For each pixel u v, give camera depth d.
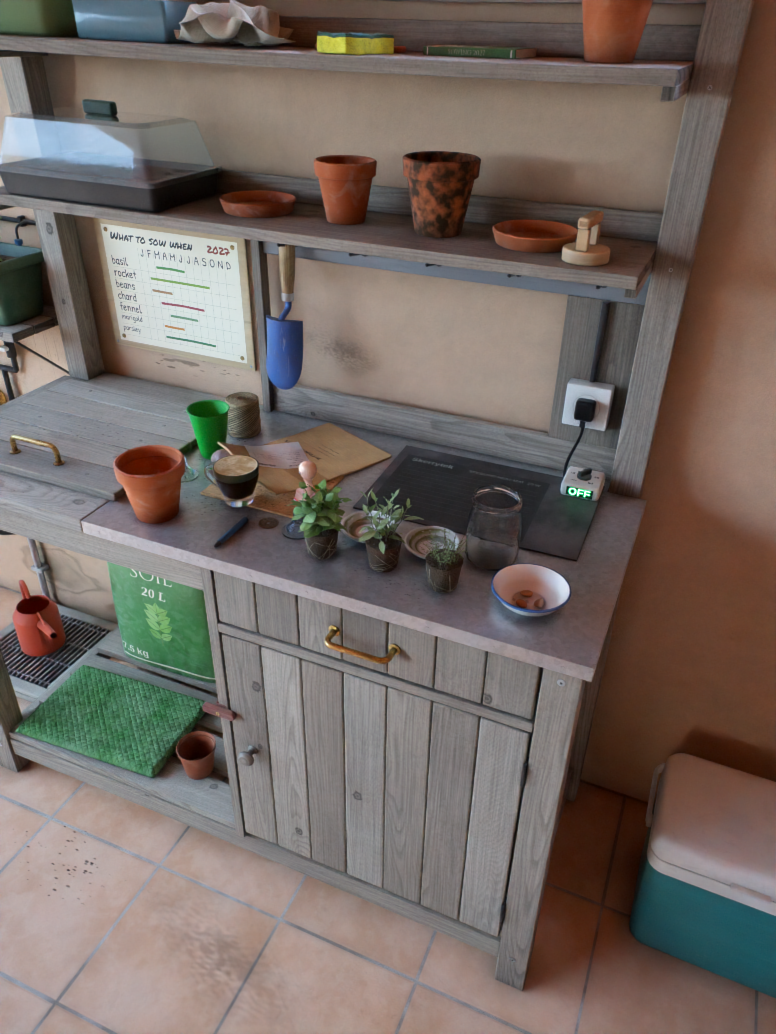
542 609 1.216
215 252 1.713
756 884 1.481
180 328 1.852
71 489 1.498
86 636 2.450
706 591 1.653
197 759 1.911
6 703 1.951
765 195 1.269
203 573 1.377
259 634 1.406
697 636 1.715
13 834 1.897
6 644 2.399
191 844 1.880
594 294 1.410
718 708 1.785
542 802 1.319
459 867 1.497
